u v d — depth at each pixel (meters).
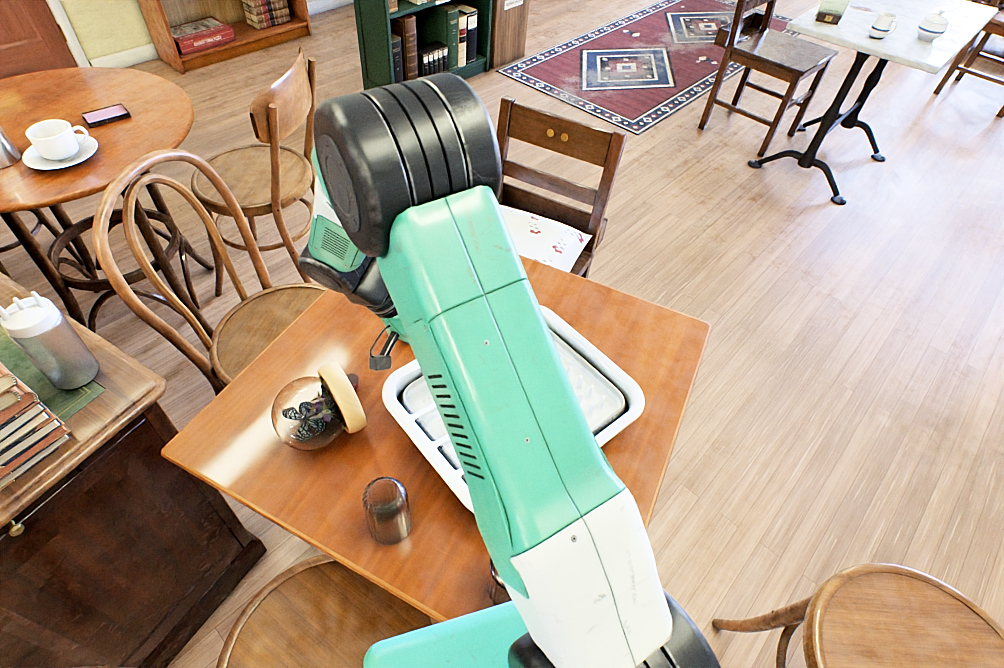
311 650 0.970
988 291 2.355
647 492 0.887
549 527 0.331
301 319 1.106
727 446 1.805
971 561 1.582
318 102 3.240
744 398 1.936
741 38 2.953
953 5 2.586
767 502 1.680
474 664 0.496
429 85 0.341
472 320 0.333
